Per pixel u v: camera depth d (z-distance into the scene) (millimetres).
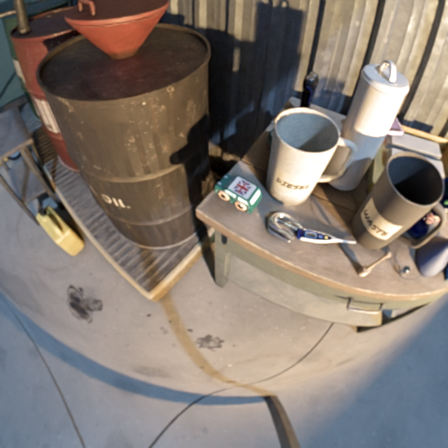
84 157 580
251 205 435
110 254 810
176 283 844
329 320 495
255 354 462
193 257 896
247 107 1132
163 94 553
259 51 978
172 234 844
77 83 556
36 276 605
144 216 723
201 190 883
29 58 849
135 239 839
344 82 811
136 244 870
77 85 548
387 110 381
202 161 827
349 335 454
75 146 569
